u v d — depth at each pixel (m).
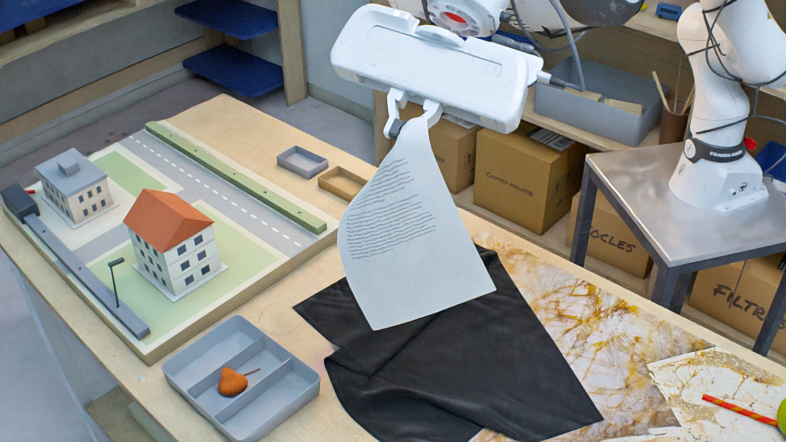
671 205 1.413
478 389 1.035
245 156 1.551
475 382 1.046
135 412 1.653
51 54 2.988
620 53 2.285
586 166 1.574
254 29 3.145
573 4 0.700
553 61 2.477
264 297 1.191
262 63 3.528
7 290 2.326
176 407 0.994
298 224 1.306
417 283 0.754
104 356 1.067
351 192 1.437
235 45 3.689
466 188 2.696
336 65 0.706
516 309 1.172
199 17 3.289
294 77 3.372
